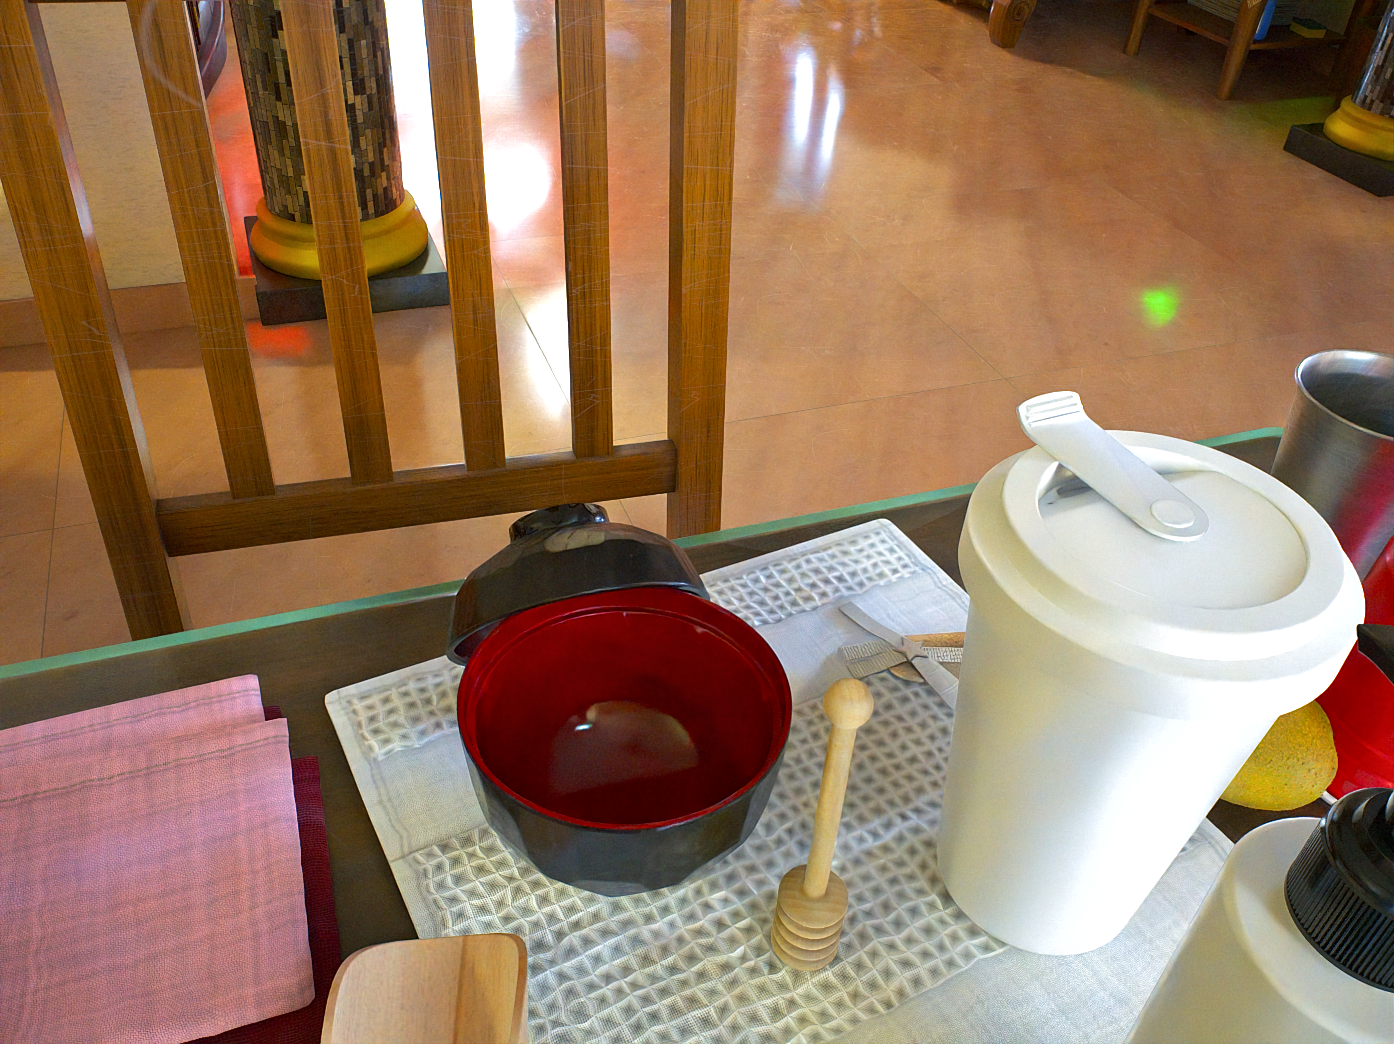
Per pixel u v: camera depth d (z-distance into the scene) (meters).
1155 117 3.405
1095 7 4.411
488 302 0.765
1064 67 3.758
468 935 0.327
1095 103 3.478
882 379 2.119
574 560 0.358
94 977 0.321
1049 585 0.267
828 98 3.376
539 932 0.347
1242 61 3.503
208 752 0.387
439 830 0.374
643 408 1.997
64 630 1.499
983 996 0.338
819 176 2.889
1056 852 0.310
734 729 0.372
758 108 3.272
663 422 1.966
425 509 0.826
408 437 1.888
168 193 0.677
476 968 0.319
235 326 0.726
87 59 1.865
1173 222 2.781
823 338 2.230
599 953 0.342
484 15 3.863
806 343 2.211
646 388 2.049
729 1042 0.323
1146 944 0.355
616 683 0.388
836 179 2.880
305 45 0.659
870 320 2.299
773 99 3.341
